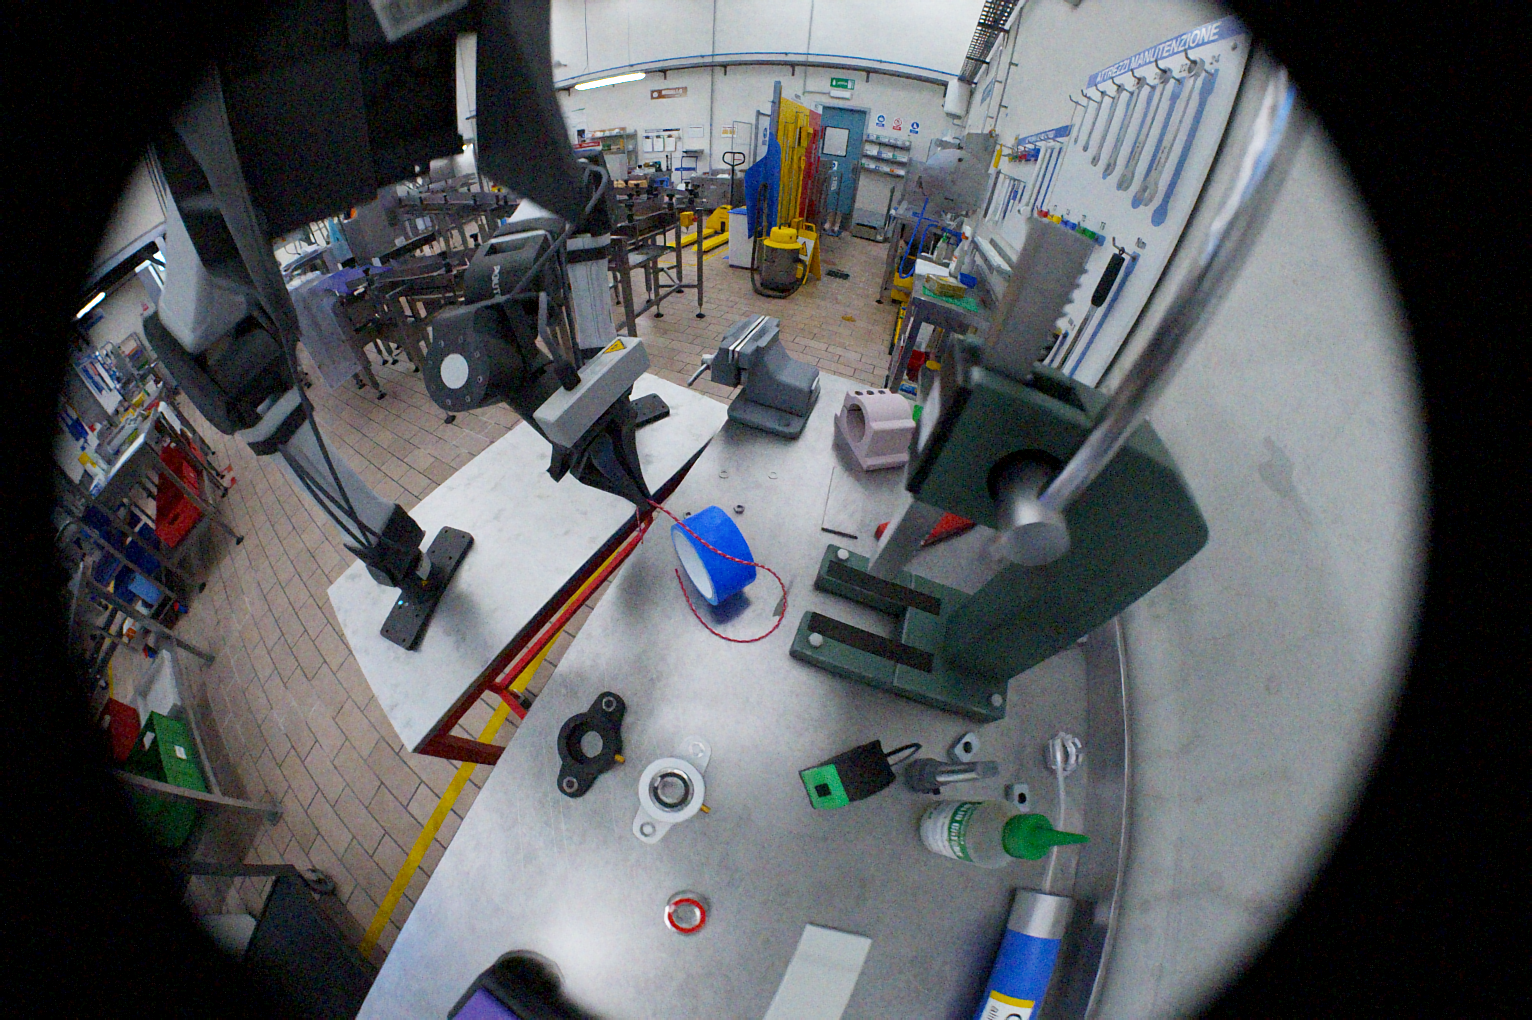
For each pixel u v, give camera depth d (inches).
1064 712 13.04
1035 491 5.95
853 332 112.29
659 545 18.37
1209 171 8.14
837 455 23.11
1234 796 4.40
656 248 86.02
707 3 129.29
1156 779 7.89
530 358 10.41
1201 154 7.89
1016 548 6.13
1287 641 4.78
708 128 198.60
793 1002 6.38
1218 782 5.26
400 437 73.51
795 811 11.24
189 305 3.44
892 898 8.95
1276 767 3.45
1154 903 4.68
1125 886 6.22
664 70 169.71
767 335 22.65
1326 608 3.59
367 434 74.12
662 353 97.17
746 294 127.53
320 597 45.89
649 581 17.10
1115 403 4.02
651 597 16.59
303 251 68.46
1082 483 4.92
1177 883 4.43
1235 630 7.14
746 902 9.05
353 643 14.89
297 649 39.01
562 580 19.06
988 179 61.47
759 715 13.58
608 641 15.12
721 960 7.59
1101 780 10.04
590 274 17.98
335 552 52.12
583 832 10.20
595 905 8.51
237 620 38.17
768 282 128.39
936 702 13.25
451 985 5.14
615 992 6.41
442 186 169.73
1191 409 11.77
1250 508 7.65
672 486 25.02
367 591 17.03
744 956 7.71
